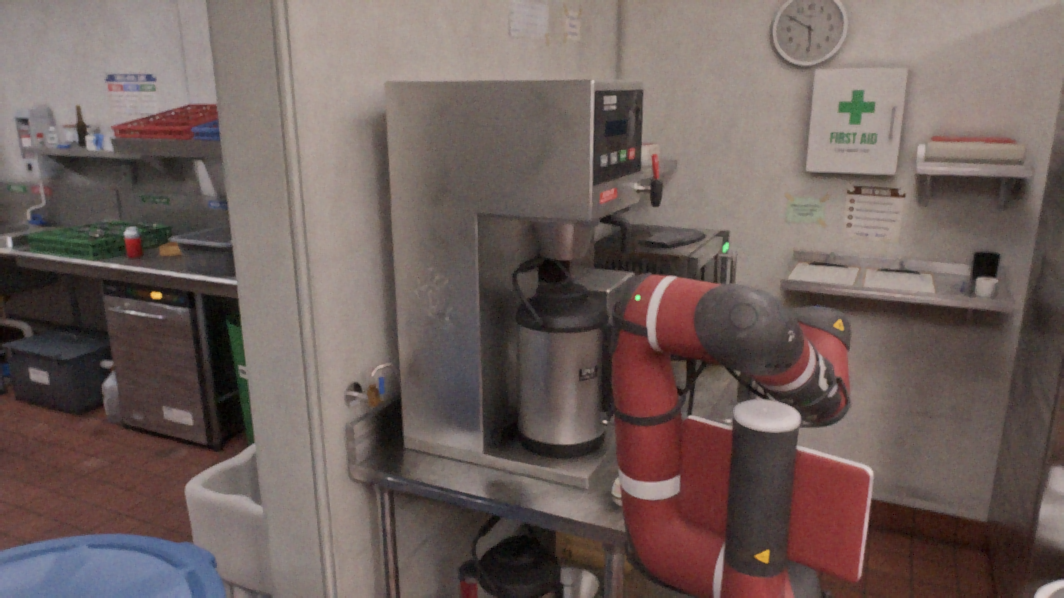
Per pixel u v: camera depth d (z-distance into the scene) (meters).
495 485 1.697
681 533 1.146
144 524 3.196
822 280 2.698
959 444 2.939
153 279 3.664
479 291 1.674
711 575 1.105
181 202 4.378
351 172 1.695
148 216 4.524
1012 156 2.411
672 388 1.103
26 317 5.182
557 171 1.521
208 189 4.297
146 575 1.462
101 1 4.293
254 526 1.965
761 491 0.967
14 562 1.504
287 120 1.482
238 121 1.527
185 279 3.536
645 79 3.108
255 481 2.316
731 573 1.020
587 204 1.511
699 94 3.032
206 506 2.028
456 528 2.324
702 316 0.954
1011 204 2.673
